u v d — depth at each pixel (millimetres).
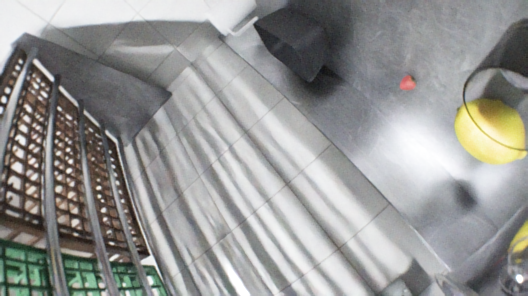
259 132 616
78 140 488
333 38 430
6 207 196
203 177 642
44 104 438
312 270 454
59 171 373
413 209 398
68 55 479
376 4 254
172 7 630
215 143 663
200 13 707
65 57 476
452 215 360
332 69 560
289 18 458
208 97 736
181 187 663
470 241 328
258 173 579
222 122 677
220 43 809
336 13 349
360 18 307
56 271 212
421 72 279
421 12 201
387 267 397
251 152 606
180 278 568
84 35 510
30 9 352
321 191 504
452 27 178
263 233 524
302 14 453
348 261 432
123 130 792
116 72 620
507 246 124
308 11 421
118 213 498
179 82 828
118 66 656
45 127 362
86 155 473
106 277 311
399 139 451
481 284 117
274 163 570
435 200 384
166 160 724
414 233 397
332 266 441
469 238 330
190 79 806
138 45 652
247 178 586
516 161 196
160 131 782
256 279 493
